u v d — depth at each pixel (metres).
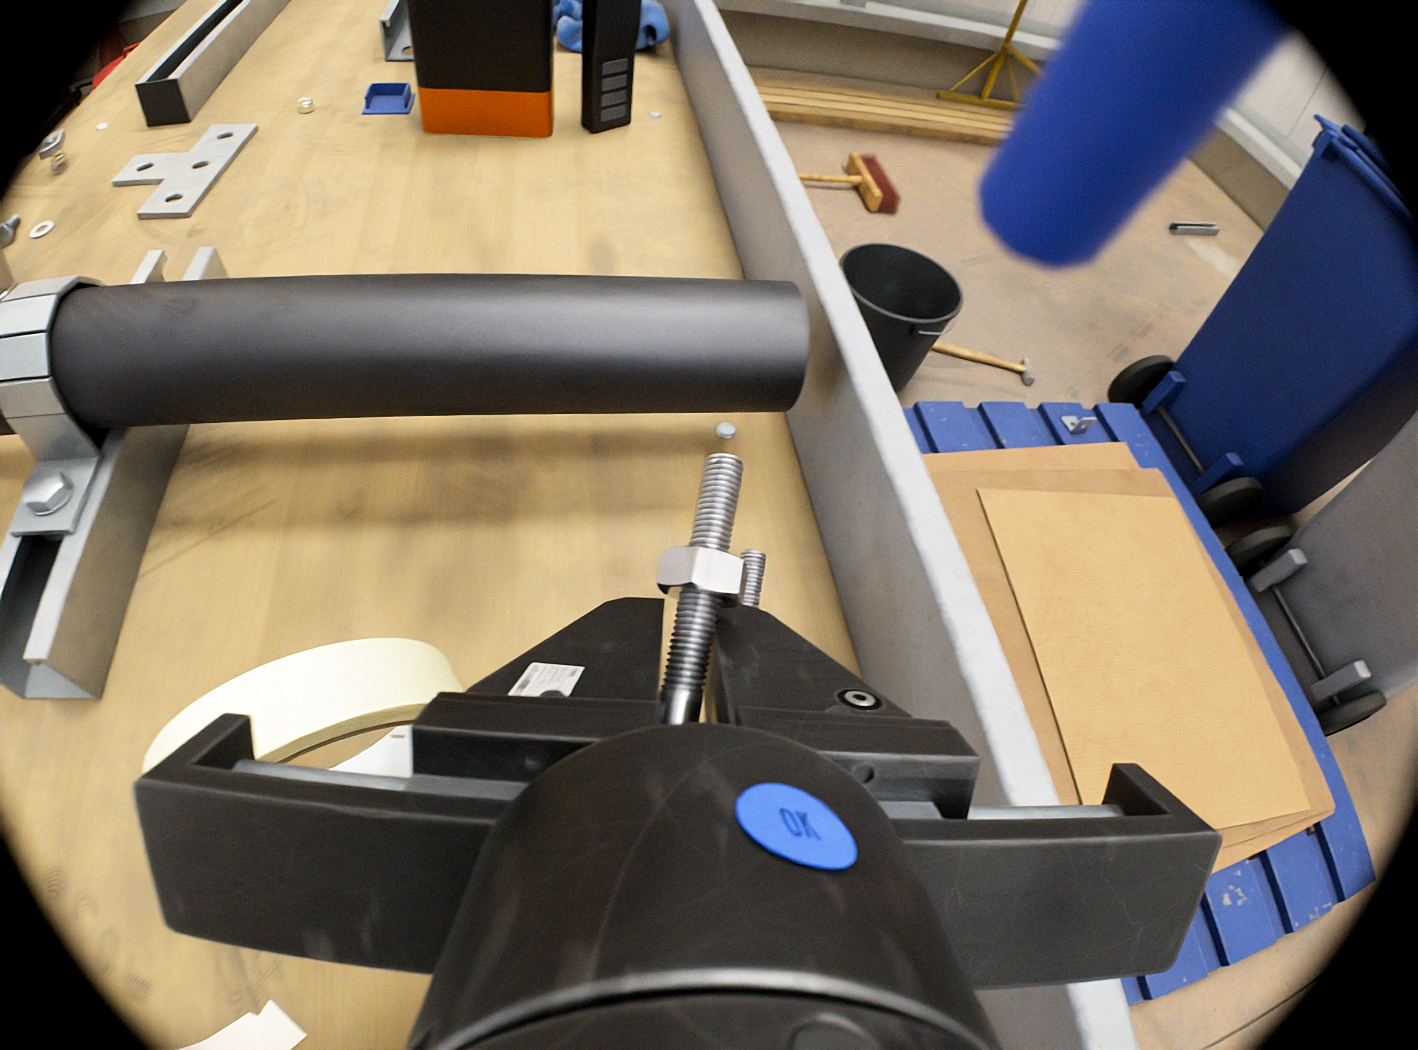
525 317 0.260
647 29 0.666
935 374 1.810
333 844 0.079
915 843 0.082
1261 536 1.388
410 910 0.082
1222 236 2.726
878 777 0.093
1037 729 1.072
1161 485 1.456
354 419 0.341
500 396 0.271
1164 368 1.703
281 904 0.081
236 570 0.283
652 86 0.626
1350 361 1.199
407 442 0.337
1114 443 1.520
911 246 2.183
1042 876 0.084
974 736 0.212
